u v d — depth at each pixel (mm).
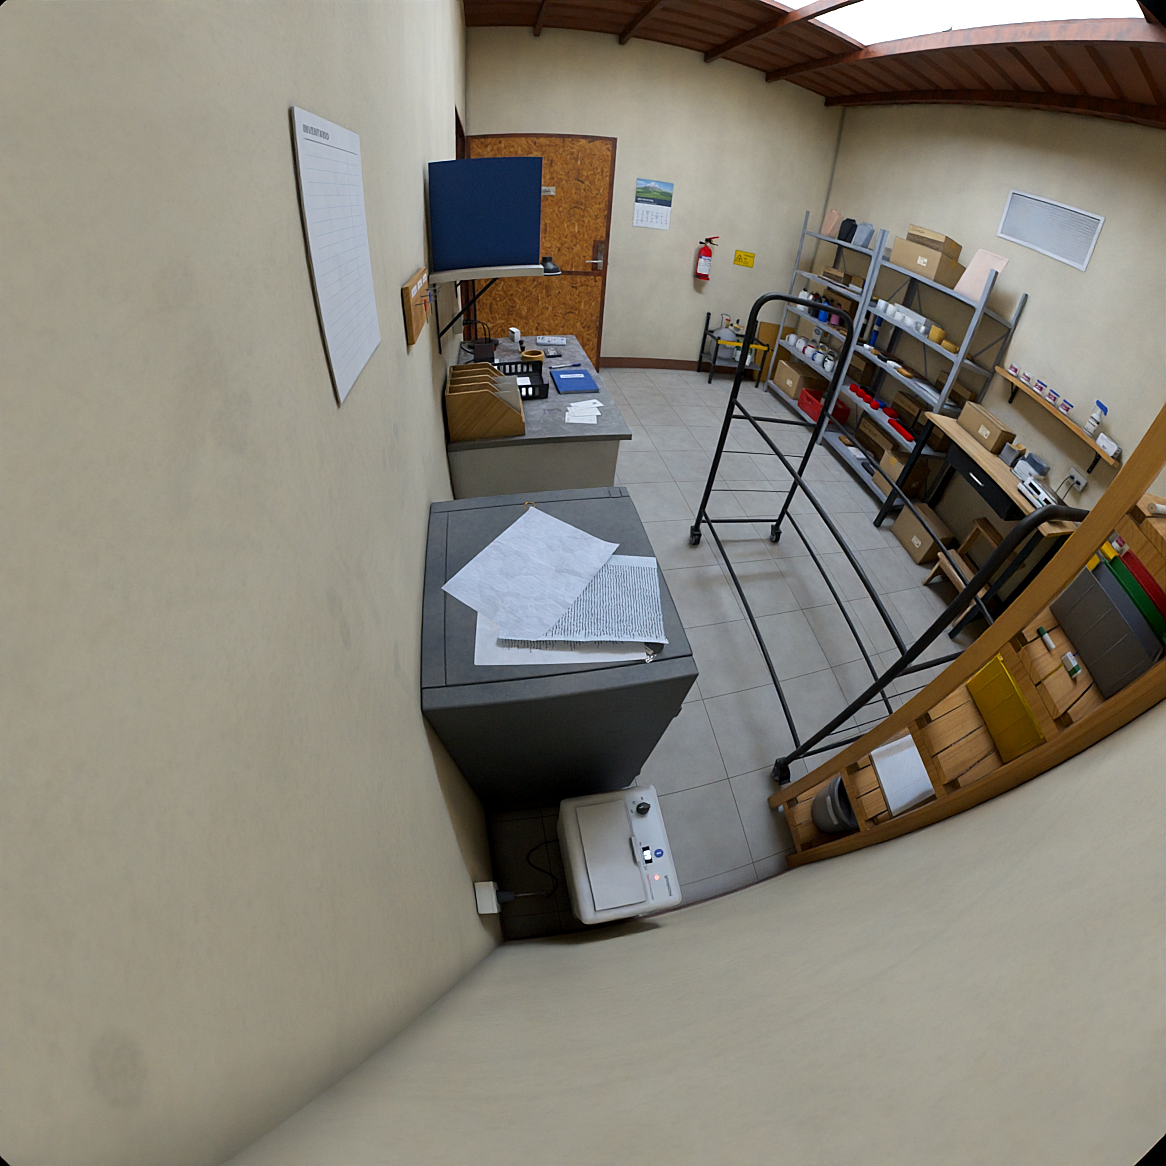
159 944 72
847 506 2480
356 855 284
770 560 2099
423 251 809
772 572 2044
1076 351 989
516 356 1836
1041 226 868
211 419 168
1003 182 927
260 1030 94
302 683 268
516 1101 118
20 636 56
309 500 310
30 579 62
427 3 370
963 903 188
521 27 1244
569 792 1177
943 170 1249
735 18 915
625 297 3103
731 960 338
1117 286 619
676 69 1557
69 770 66
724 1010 205
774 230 2641
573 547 870
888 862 501
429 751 645
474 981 437
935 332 1662
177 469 143
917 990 116
